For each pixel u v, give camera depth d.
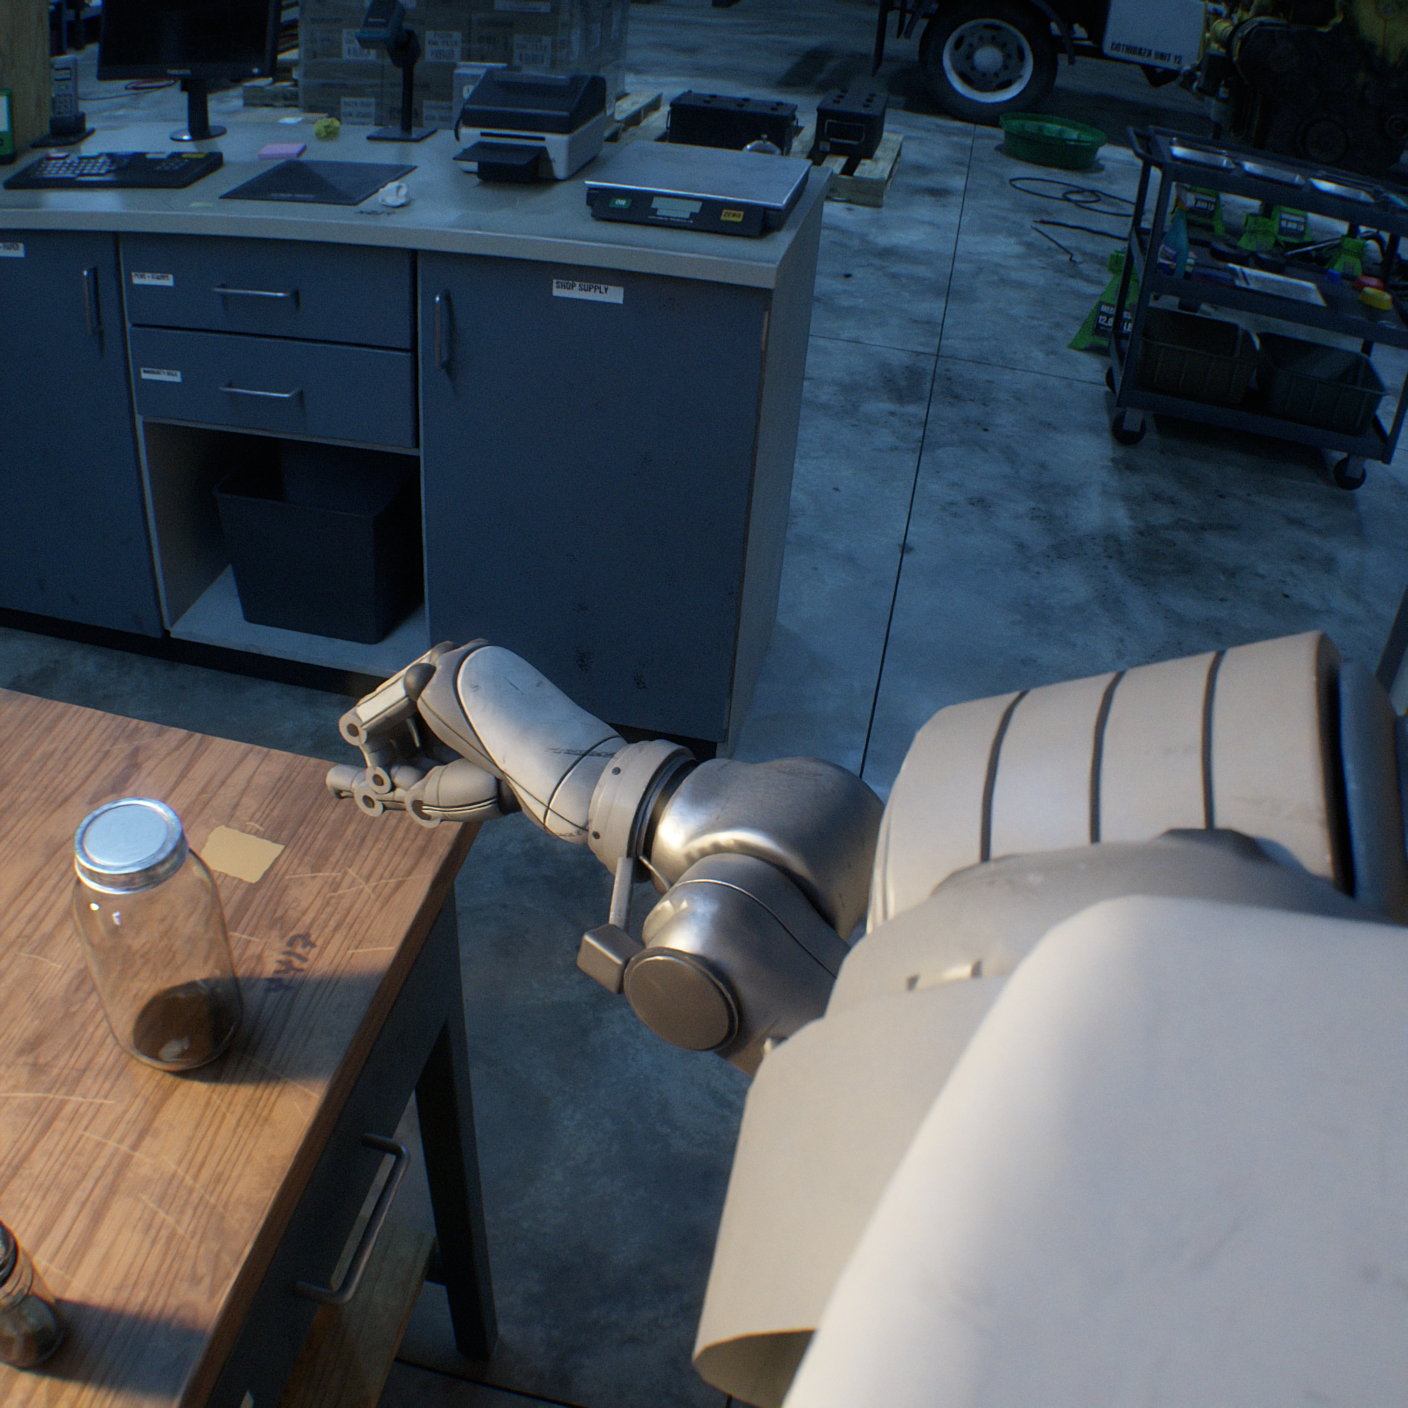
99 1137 0.803
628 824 0.609
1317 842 0.218
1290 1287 0.114
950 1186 0.125
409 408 2.236
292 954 0.959
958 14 7.281
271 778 1.113
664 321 2.077
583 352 2.129
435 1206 1.381
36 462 2.433
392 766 0.668
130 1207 0.764
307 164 2.303
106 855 0.768
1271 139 5.038
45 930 0.943
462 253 2.067
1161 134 3.889
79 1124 0.809
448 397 2.213
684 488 2.232
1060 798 0.248
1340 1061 0.137
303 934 0.976
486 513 2.324
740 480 2.206
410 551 2.699
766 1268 0.185
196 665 2.732
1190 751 0.239
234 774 1.112
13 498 2.492
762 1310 0.181
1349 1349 0.108
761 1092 0.217
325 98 5.464
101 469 2.415
